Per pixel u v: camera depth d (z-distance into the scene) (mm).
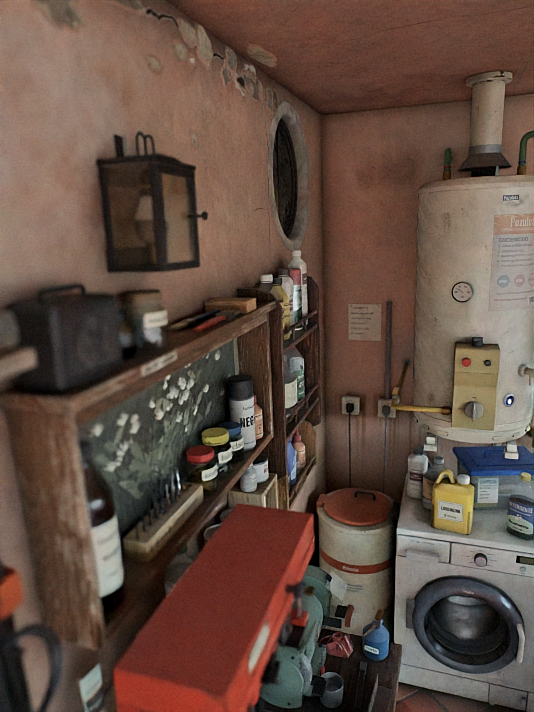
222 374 1366
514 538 1829
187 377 1183
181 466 1174
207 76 1234
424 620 1933
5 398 692
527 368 1755
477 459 2036
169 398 1110
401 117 2172
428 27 1256
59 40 777
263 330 1418
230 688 633
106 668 956
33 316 666
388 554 2151
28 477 725
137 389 833
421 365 1917
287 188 2014
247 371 1463
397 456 2540
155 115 1030
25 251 733
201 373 1249
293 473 1793
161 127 1053
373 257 2346
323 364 2512
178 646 697
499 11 1172
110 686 971
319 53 1421
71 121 806
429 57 1495
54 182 780
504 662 1863
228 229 1387
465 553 1853
